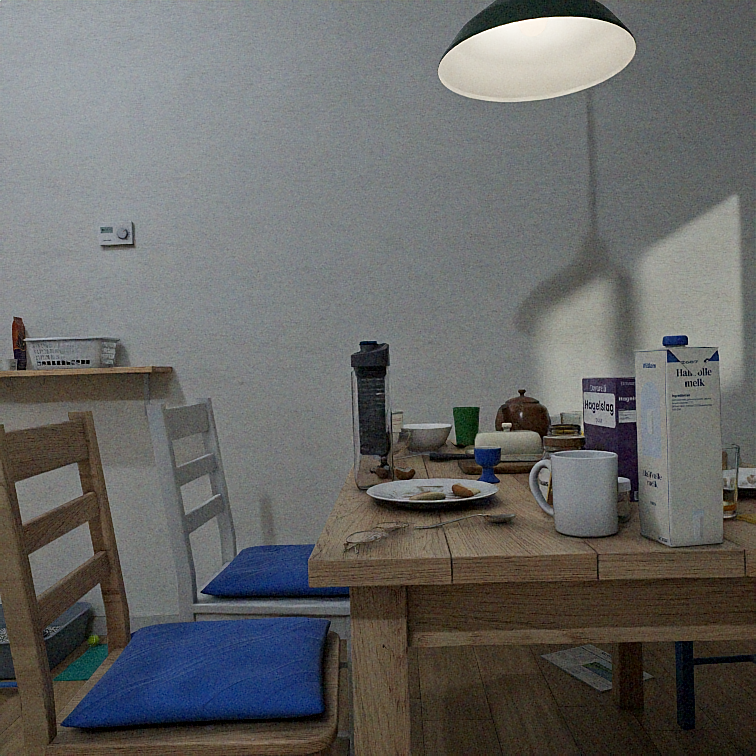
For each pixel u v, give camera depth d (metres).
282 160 2.608
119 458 2.640
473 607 0.858
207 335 2.625
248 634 1.223
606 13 1.261
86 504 1.247
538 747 1.770
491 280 2.592
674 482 0.782
